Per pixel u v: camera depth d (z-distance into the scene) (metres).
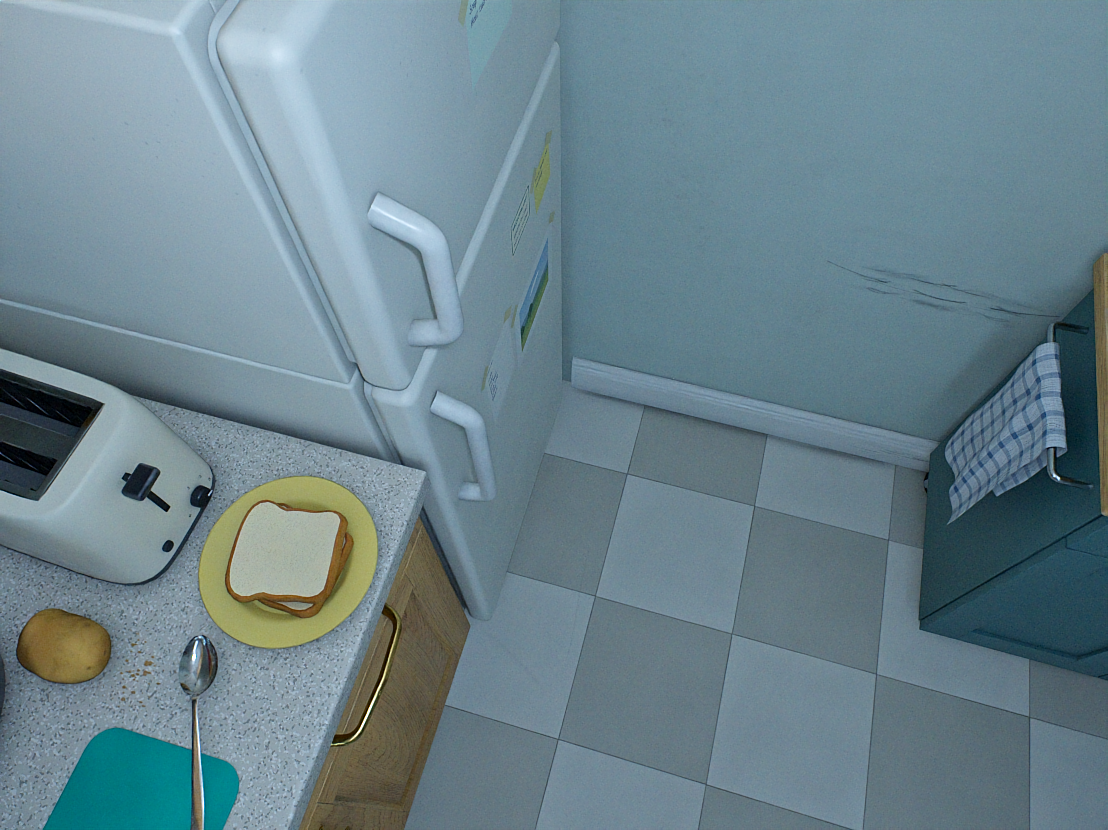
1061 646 1.512
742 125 1.192
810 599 1.756
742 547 1.813
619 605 1.754
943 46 1.006
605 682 1.679
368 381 0.776
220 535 0.865
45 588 0.859
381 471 0.917
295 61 0.452
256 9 0.453
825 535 1.824
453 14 0.659
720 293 1.548
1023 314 1.374
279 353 0.774
